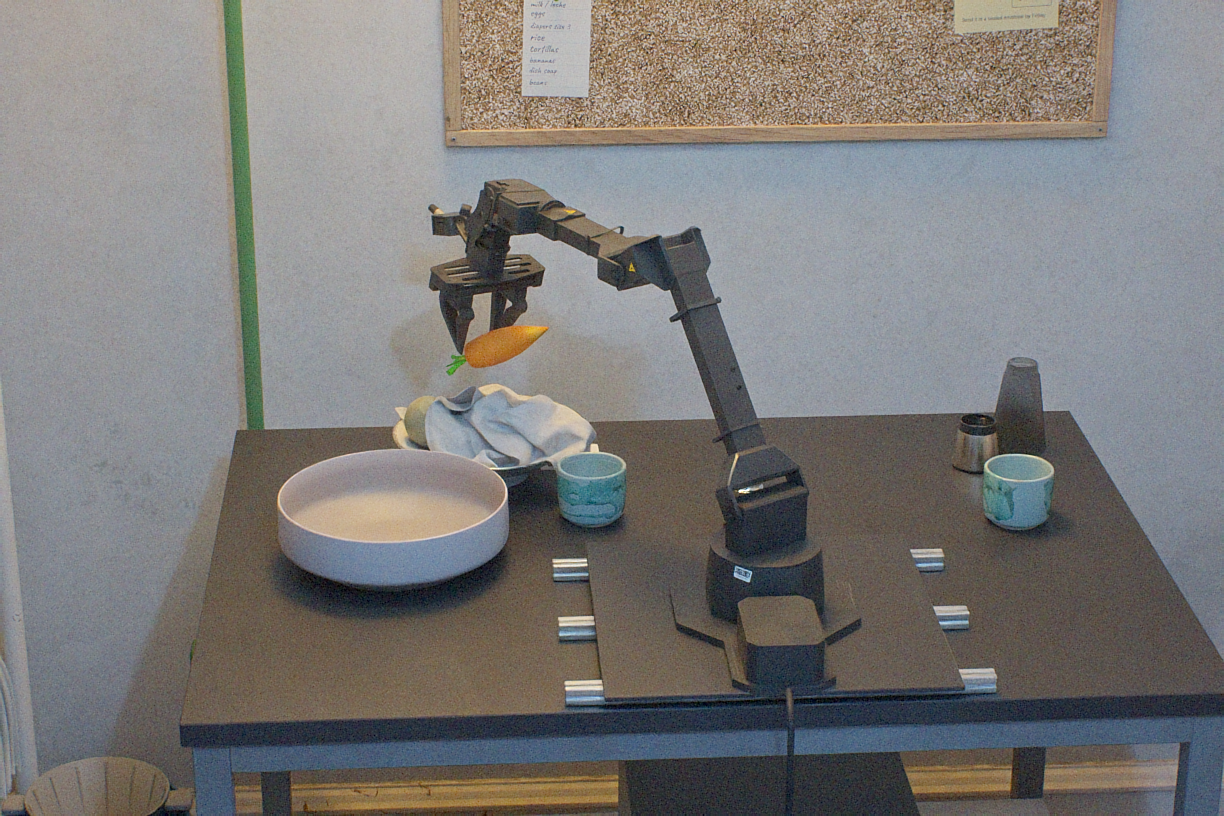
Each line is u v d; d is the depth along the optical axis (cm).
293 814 373.8
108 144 336.5
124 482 354.9
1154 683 270.3
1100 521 308.9
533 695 267.5
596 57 334.8
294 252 343.7
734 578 273.4
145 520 357.3
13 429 350.9
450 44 332.5
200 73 333.7
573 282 347.8
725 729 266.2
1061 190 347.0
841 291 350.6
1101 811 382.5
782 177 343.9
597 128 338.3
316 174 339.8
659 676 265.9
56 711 367.7
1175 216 349.4
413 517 307.4
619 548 295.3
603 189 343.0
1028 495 303.4
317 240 343.3
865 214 346.6
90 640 363.8
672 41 334.6
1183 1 338.0
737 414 275.8
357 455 307.2
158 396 350.4
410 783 375.0
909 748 269.7
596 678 271.1
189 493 356.1
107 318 345.7
